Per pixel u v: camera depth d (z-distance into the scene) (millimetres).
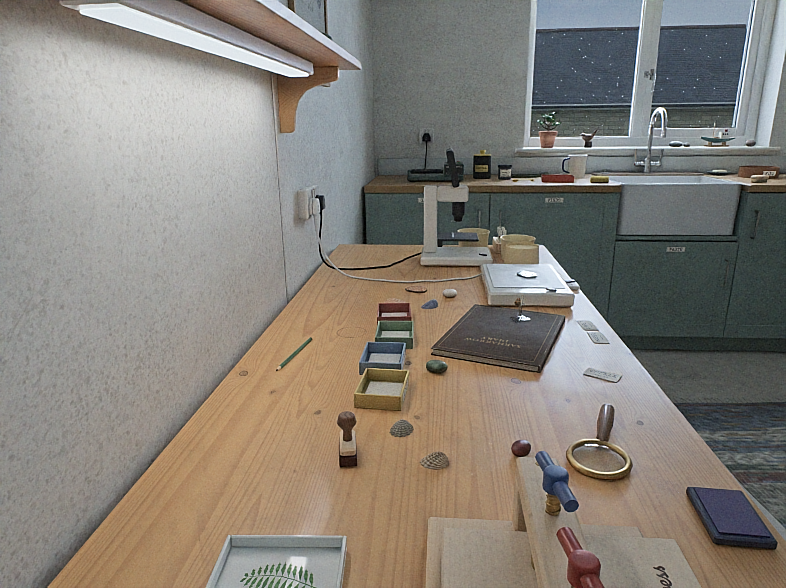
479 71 3185
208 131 977
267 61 950
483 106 3240
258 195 1250
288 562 574
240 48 809
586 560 386
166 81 825
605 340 1150
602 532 587
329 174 2036
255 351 1125
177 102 861
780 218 2684
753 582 543
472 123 3274
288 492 691
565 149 3237
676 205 2739
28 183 551
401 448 781
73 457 625
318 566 569
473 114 3258
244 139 1156
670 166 3212
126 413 731
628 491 682
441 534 588
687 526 621
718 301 2829
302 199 1587
